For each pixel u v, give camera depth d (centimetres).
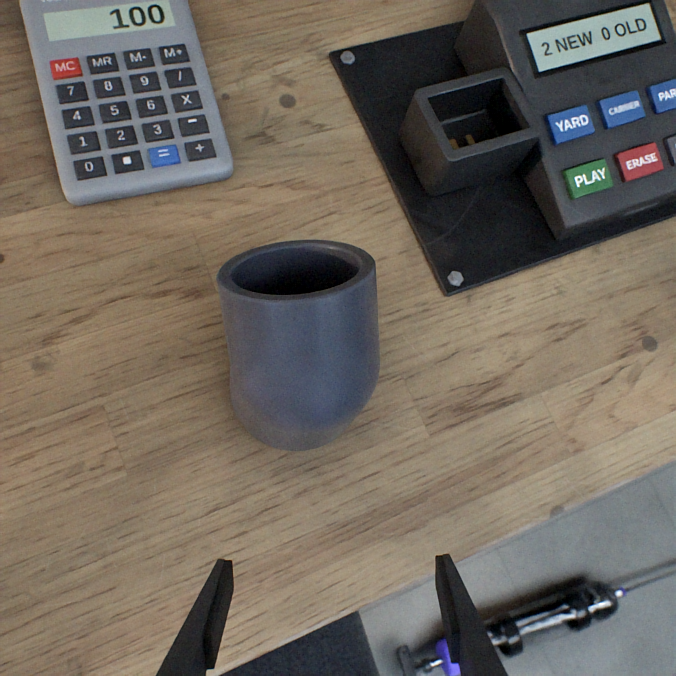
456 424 42.4
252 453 39.9
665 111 47.4
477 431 42.5
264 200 44.9
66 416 38.8
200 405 40.2
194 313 41.8
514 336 44.9
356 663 63.0
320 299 31.0
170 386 40.2
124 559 37.1
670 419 44.9
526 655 111.5
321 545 38.9
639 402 44.9
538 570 116.0
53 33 44.0
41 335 39.9
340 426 35.8
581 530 119.3
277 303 30.9
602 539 119.4
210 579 19.0
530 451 42.7
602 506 121.2
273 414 34.1
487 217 46.8
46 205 42.4
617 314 46.6
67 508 37.4
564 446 43.1
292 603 37.8
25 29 45.8
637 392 45.1
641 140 47.1
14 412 38.4
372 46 49.6
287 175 45.7
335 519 39.5
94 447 38.5
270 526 38.8
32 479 37.5
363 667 63.1
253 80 47.5
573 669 112.1
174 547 37.6
